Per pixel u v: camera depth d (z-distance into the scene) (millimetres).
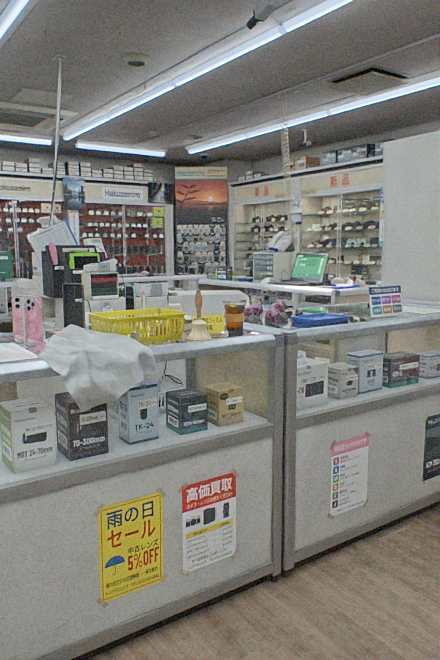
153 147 7136
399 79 4170
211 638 1716
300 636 1723
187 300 3989
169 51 3680
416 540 2284
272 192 7268
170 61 3876
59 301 3388
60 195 7172
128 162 8126
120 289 3300
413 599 1901
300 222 6858
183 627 1766
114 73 4135
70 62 3886
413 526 2399
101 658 1634
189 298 3988
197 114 5410
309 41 3515
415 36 3441
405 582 1998
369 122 5793
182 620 1800
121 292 3306
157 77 4198
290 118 5465
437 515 2496
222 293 4087
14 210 7271
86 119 5491
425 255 2803
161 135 6331
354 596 1919
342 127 6027
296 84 4436
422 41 3488
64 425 1603
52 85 4429
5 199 7192
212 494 1793
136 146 7011
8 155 7181
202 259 8094
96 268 3132
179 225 8116
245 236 8235
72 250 3374
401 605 1870
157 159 8115
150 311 1900
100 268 3125
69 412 1571
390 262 2990
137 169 7729
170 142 6825
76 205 7268
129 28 3293
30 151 7326
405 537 2308
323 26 3278
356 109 5247
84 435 1604
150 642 1700
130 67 4000
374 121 5748
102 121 5335
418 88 4297
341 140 6754
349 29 3325
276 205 7855
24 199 7300
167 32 3357
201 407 1834
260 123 5800
